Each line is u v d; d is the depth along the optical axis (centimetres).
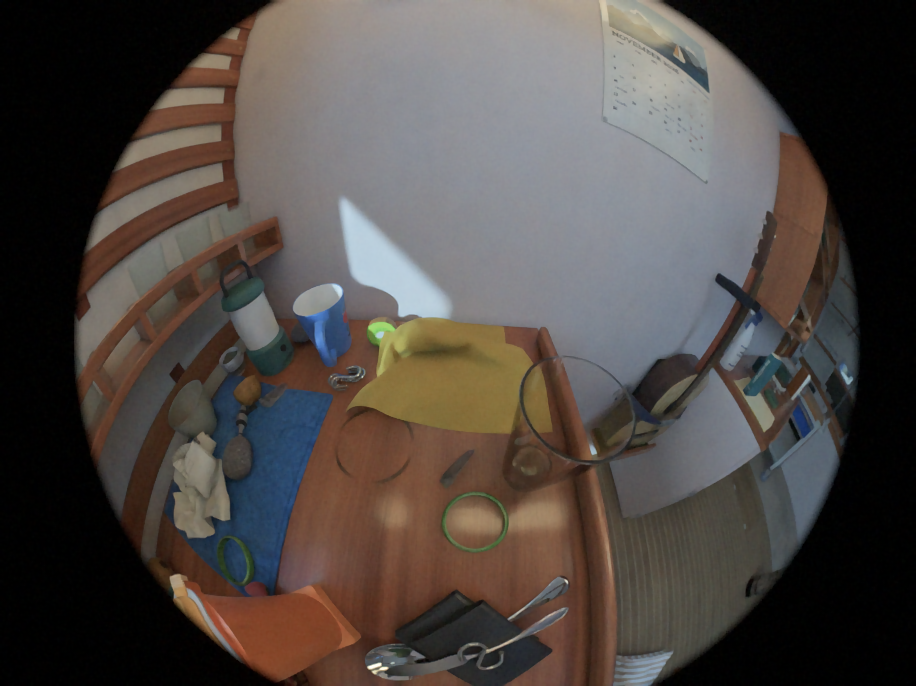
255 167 20.2
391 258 36.2
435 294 41.1
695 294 36.7
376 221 31.6
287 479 17.7
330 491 18.5
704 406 49.4
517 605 10.3
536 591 11.5
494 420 28.0
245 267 22.6
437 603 9.6
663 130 15.6
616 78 11.6
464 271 38.0
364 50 10.1
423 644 5.4
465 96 18.5
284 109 14.2
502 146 23.9
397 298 41.6
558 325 45.2
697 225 25.8
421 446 24.7
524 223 32.0
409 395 29.6
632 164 22.3
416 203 30.1
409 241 34.3
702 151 14.6
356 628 6.4
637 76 9.6
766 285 22.4
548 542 15.8
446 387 31.2
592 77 13.0
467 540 16.4
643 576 44.0
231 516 10.6
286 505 15.2
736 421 32.7
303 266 36.0
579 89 15.3
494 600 11.0
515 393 31.6
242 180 20.9
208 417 16.9
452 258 36.4
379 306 42.8
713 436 41.5
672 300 38.8
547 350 35.2
